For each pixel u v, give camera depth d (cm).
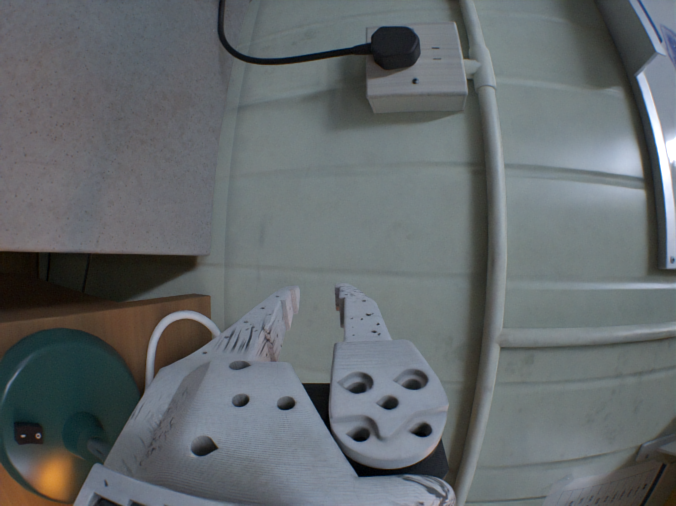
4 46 5.4
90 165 14.4
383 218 25.3
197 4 20.2
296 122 27.8
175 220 23.0
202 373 5.3
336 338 26.4
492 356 21.0
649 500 13.8
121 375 15.2
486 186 22.8
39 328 11.0
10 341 8.8
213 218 30.4
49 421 9.0
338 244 26.4
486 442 22.2
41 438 7.9
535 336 20.0
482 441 21.2
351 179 26.1
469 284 23.3
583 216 20.2
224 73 26.8
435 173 24.1
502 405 22.0
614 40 17.2
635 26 12.4
